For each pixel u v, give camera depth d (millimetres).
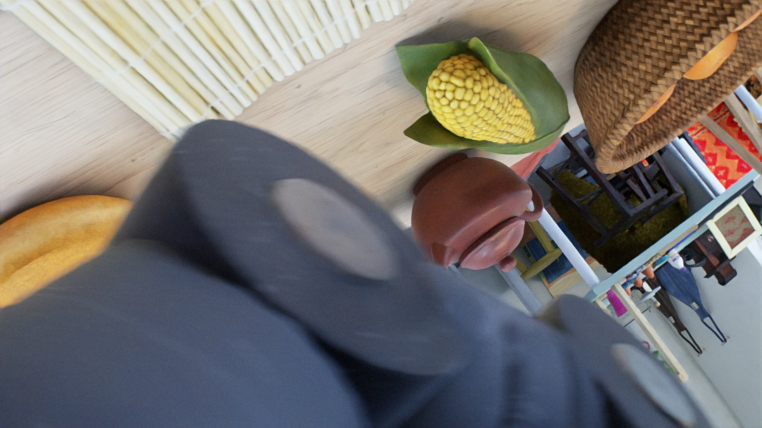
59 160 259
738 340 4470
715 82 601
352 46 320
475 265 525
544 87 386
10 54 200
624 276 2887
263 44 267
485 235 509
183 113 266
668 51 425
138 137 280
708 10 412
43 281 256
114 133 268
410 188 542
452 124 353
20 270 250
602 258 4359
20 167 248
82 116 247
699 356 4859
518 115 366
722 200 3025
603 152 492
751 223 3691
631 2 450
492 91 343
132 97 243
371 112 391
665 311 4982
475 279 5220
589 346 51
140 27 215
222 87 272
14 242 251
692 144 4192
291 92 323
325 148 395
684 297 4716
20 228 255
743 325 4346
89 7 193
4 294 252
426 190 520
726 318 4479
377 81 364
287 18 261
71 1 185
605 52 468
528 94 365
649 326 2808
